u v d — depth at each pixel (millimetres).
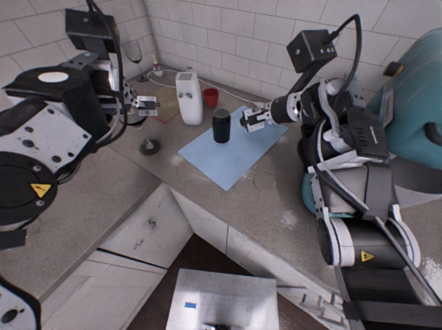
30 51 578
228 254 1034
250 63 727
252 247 597
